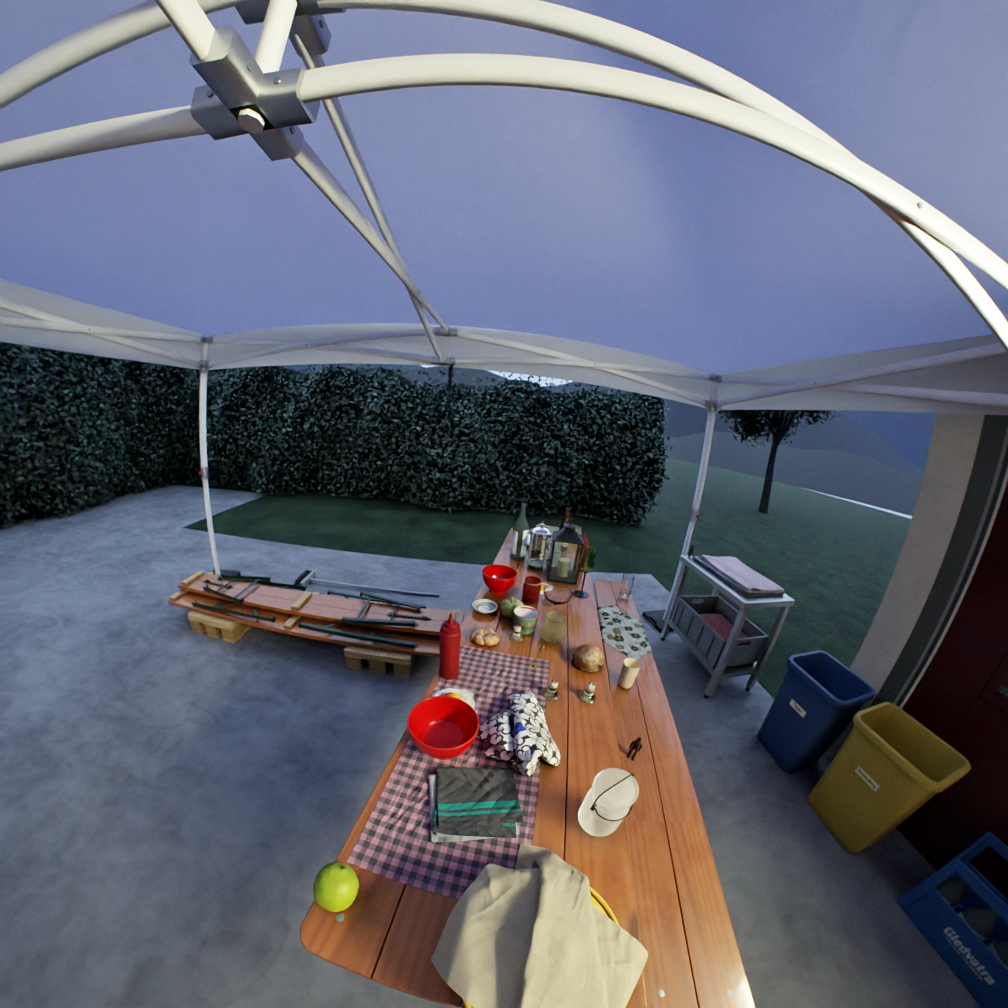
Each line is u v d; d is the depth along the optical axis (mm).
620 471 5540
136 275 932
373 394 5112
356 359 2024
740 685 1804
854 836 665
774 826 855
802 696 1133
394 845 391
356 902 289
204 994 297
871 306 738
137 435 3994
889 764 648
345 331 1969
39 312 696
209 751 967
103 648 1218
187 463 5230
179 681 1251
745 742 1338
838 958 387
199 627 1645
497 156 836
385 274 1455
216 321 1683
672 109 218
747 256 921
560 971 181
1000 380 478
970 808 482
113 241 700
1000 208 258
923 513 902
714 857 789
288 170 798
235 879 569
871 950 374
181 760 872
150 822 609
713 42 337
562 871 309
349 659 1730
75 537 2306
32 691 786
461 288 1596
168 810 673
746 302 1185
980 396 528
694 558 2124
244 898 529
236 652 1615
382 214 639
